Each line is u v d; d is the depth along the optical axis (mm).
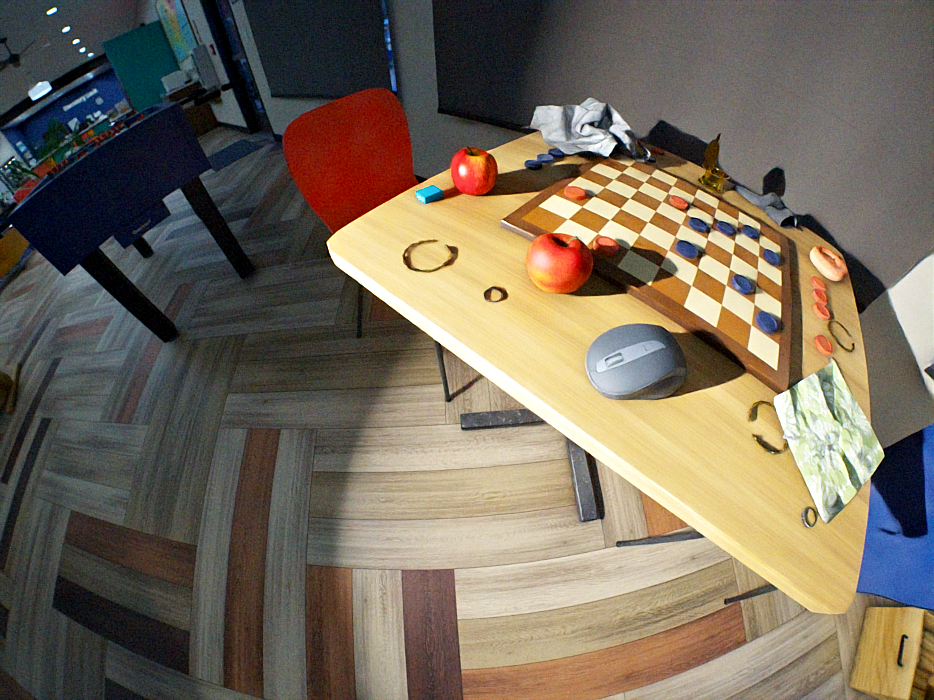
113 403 1044
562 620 687
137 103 3124
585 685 573
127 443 941
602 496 881
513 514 867
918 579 184
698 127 663
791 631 539
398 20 1010
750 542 182
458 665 626
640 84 686
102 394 1070
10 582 472
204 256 1614
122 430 972
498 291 330
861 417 226
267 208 1859
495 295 329
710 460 225
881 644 352
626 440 241
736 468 218
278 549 789
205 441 974
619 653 615
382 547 814
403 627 686
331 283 1399
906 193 334
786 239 399
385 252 372
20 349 1269
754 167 620
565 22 670
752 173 635
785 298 317
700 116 637
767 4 325
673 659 579
